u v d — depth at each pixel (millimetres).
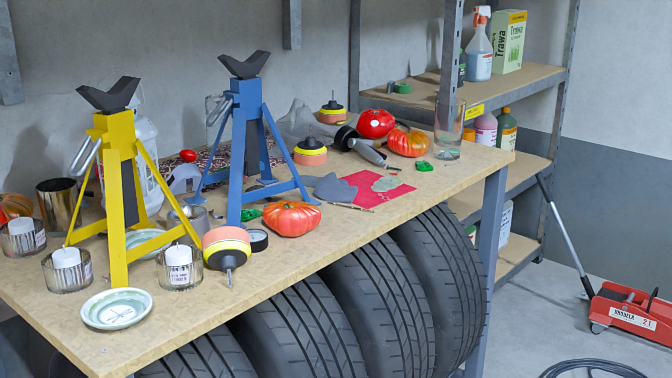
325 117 1715
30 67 1187
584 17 2248
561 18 2305
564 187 2492
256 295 928
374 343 1276
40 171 1256
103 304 875
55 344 830
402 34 2067
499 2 2451
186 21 1425
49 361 1232
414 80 2093
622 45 2188
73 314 870
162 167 1404
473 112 1822
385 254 1360
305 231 1085
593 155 2374
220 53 1523
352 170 1392
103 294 881
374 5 1918
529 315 2255
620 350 2064
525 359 2023
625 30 2166
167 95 1439
